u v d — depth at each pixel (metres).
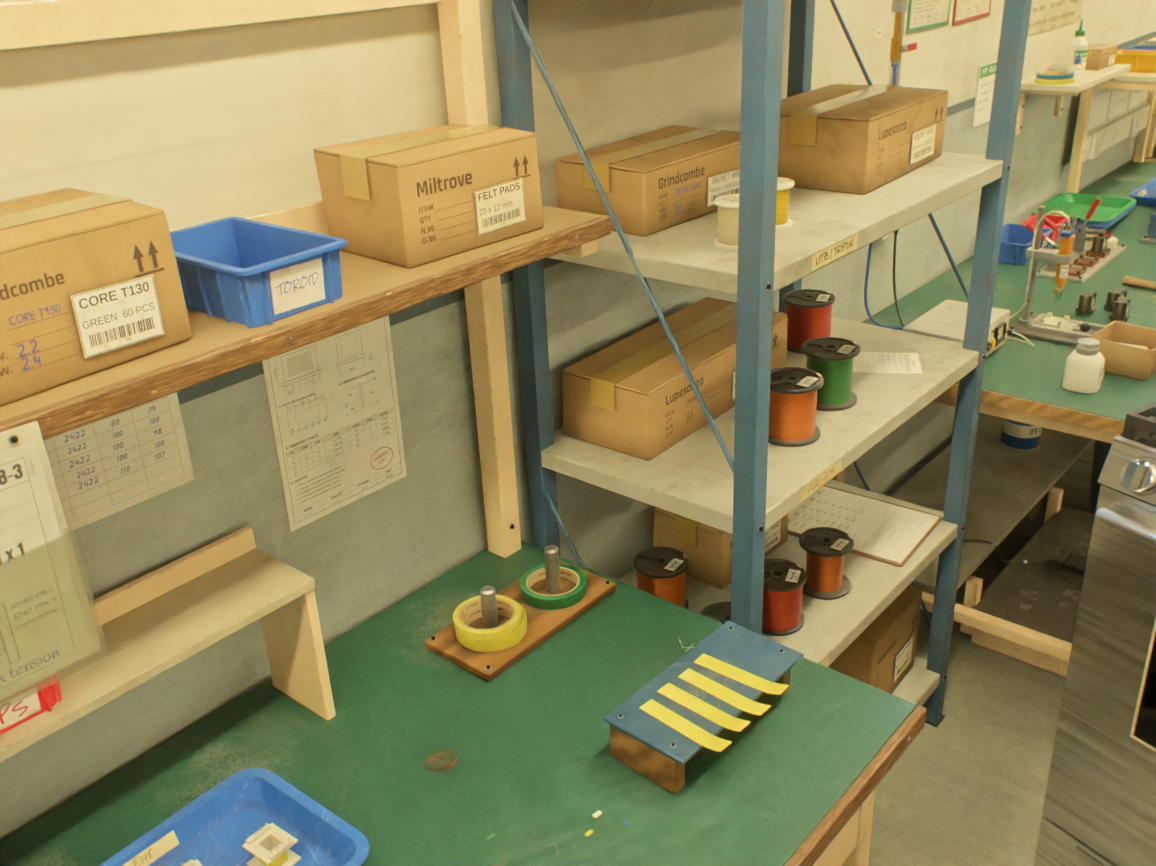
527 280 1.659
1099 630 1.787
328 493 1.526
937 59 2.684
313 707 1.440
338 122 1.389
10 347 0.919
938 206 1.764
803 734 1.364
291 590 1.320
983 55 2.891
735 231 1.499
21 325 0.922
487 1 1.529
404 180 1.208
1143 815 1.816
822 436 1.785
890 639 2.255
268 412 1.416
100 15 1.100
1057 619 2.630
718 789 1.285
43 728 1.113
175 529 1.354
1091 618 1.794
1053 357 2.435
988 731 2.445
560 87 1.685
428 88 1.487
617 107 1.801
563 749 1.358
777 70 1.294
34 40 1.059
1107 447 3.076
